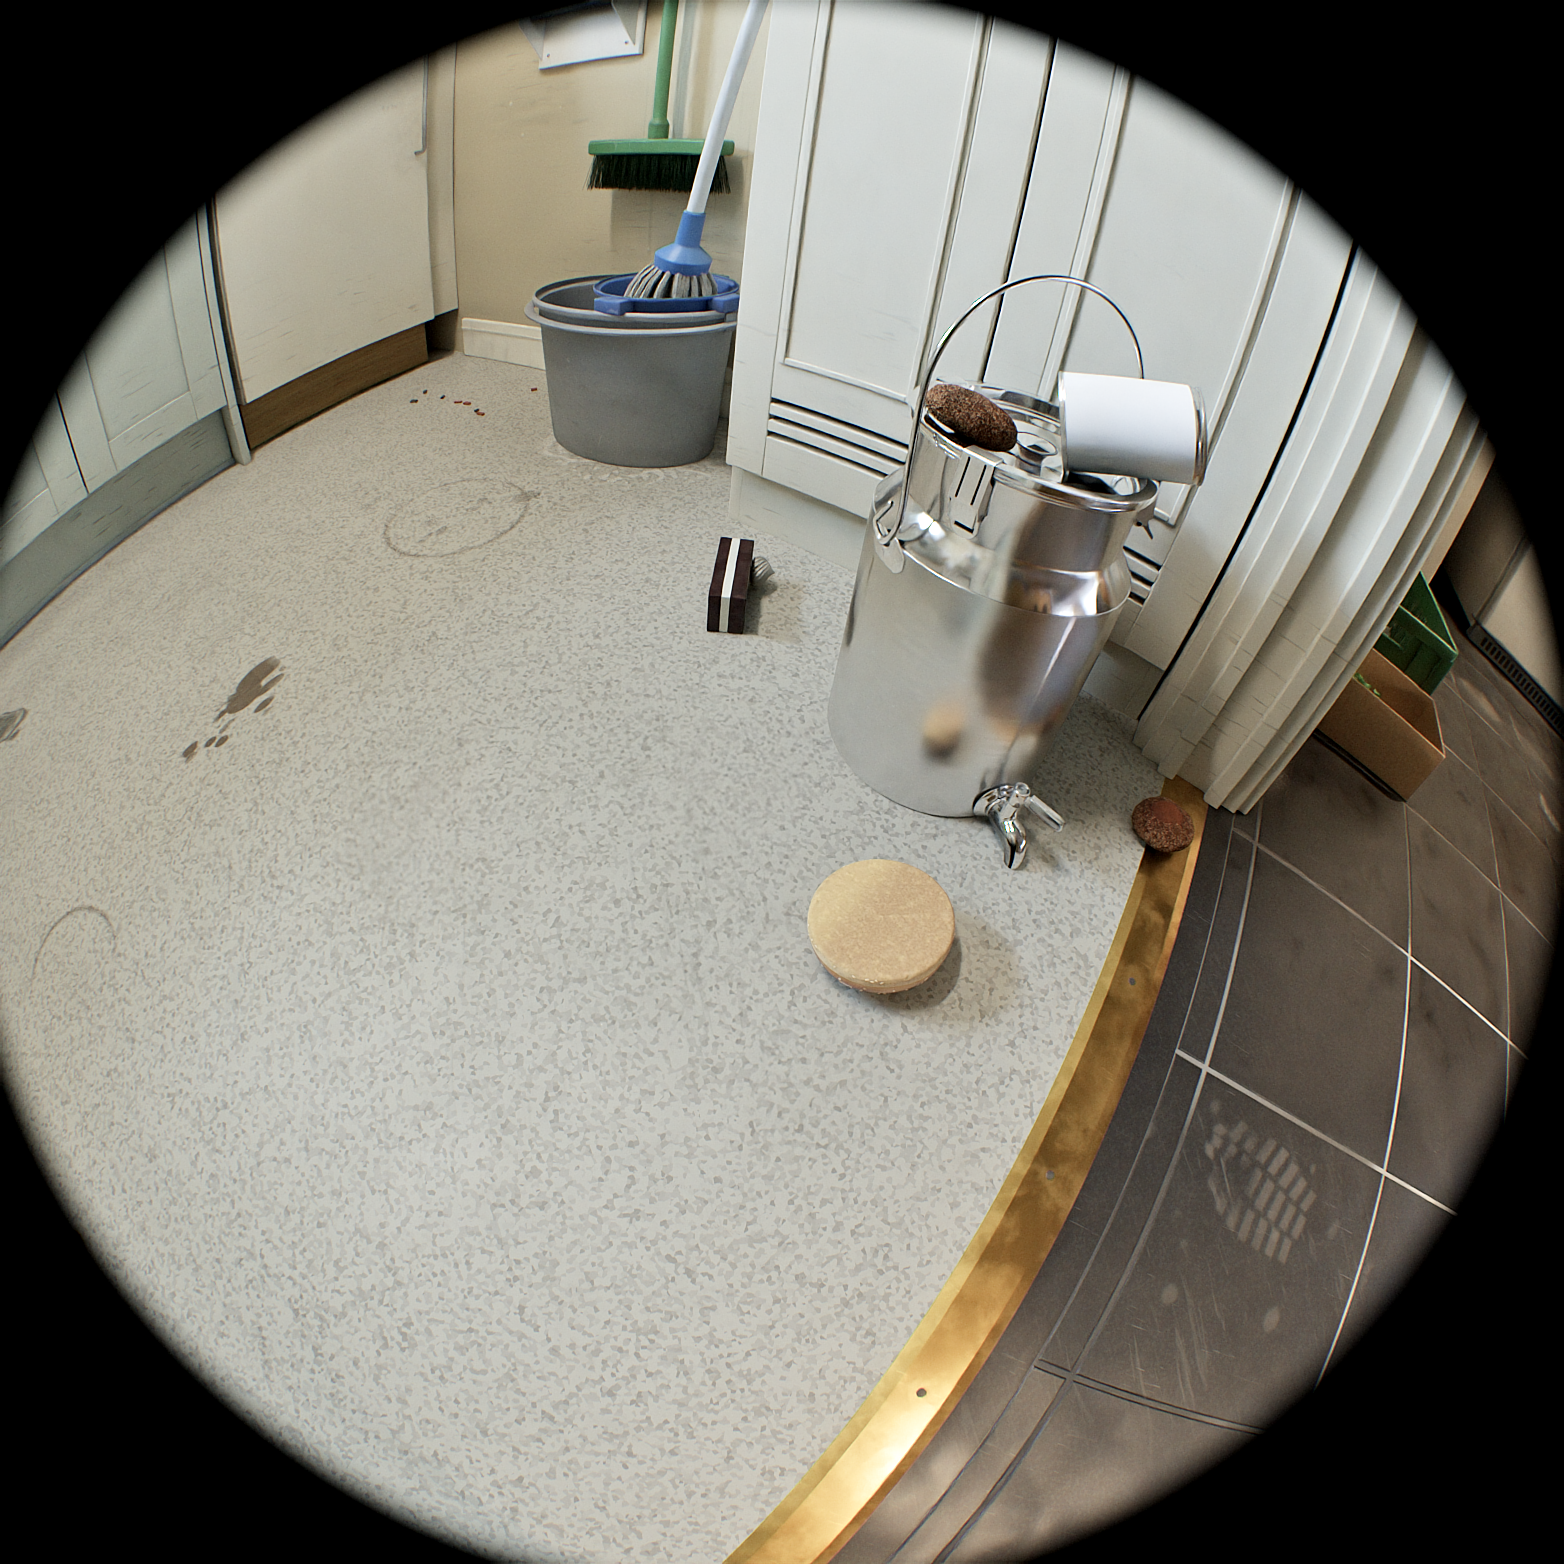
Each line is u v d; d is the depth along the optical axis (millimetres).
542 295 935
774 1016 555
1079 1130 504
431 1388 338
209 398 901
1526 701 1151
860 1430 353
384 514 941
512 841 627
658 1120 495
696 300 820
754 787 688
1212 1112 513
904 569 525
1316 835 724
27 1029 410
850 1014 560
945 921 554
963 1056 544
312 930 549
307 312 982
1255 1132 499
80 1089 398
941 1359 389
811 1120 505
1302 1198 452
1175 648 690
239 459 1065
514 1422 334
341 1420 300
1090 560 477
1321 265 328
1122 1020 565
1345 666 541
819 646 817
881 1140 499
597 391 940
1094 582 491
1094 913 634
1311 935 634
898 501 529
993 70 360
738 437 843
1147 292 459
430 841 618
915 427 450
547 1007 539
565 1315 395
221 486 1022
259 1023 488
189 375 829
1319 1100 514
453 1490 284
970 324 586
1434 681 791
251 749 658
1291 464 464
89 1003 452
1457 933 646
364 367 1234
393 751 675
